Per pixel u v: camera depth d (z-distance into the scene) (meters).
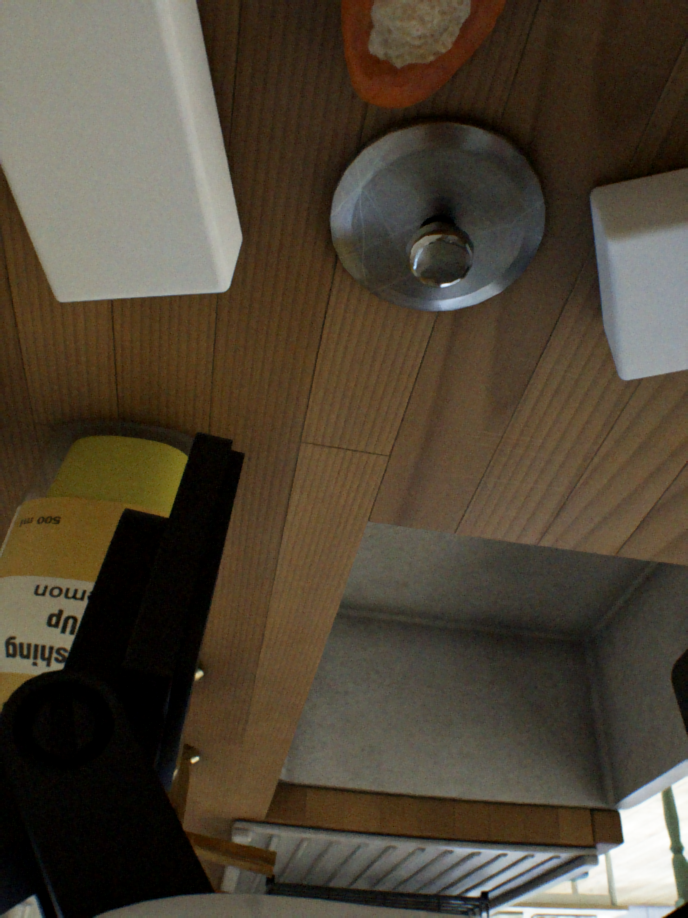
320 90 0.202
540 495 0.329
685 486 0.320
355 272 0.241
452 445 0.308
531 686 0.907
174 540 0.084
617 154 0.210
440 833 0.779
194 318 0.265
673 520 0.338
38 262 0.250
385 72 0.174
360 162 0.212
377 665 0.893
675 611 0.767
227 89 0.202
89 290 0.221
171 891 0.057
